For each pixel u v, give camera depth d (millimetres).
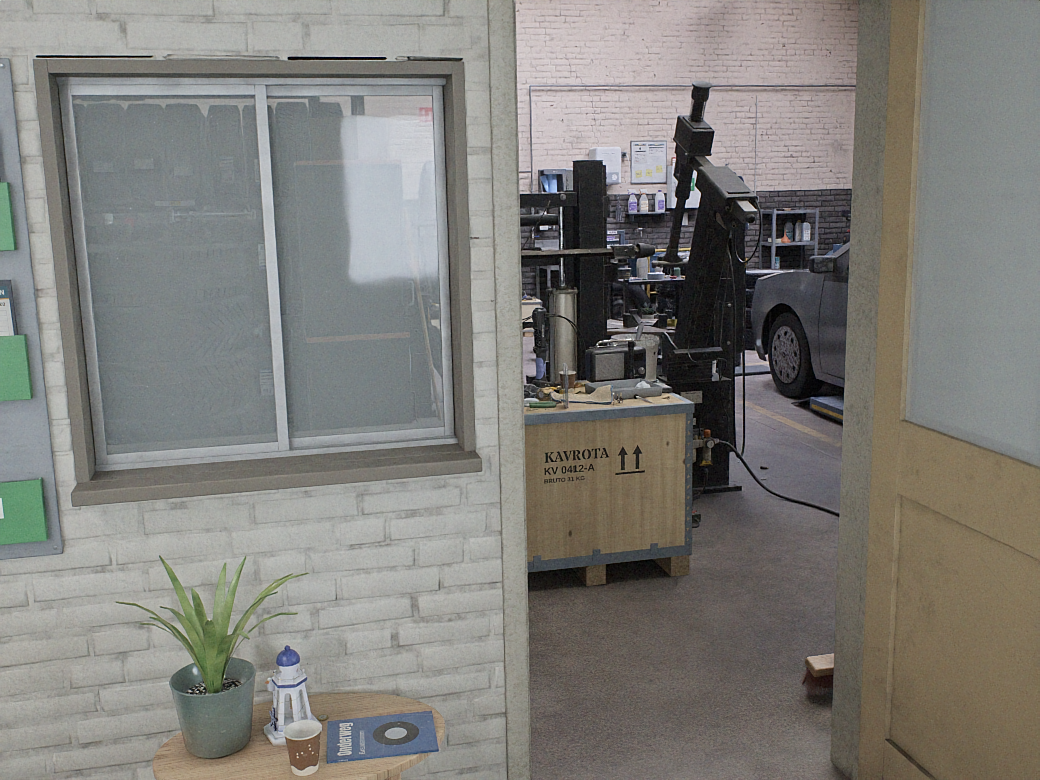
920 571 2306
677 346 5119
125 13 1909
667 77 11365
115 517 2063
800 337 7290
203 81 2029
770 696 3174
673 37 11302
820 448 6091
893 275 2310
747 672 3332
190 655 1979
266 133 2079
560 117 11164
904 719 2404
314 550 2173
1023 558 1981
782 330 7536
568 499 3988
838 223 12160
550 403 4040
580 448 3963
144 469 2119
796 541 4531
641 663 3411
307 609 2192
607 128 11306
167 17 1929
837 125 11940
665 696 3188
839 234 12187
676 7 11252
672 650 3501
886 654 2435
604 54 11157
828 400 6886
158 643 2128
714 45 11428
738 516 4887
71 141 1997
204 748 1949
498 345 2171
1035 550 1928
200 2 1934
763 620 3724
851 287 2562
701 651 3488
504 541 2251
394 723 2066
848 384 2604
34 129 1908
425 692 2286
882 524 2416
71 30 1892
